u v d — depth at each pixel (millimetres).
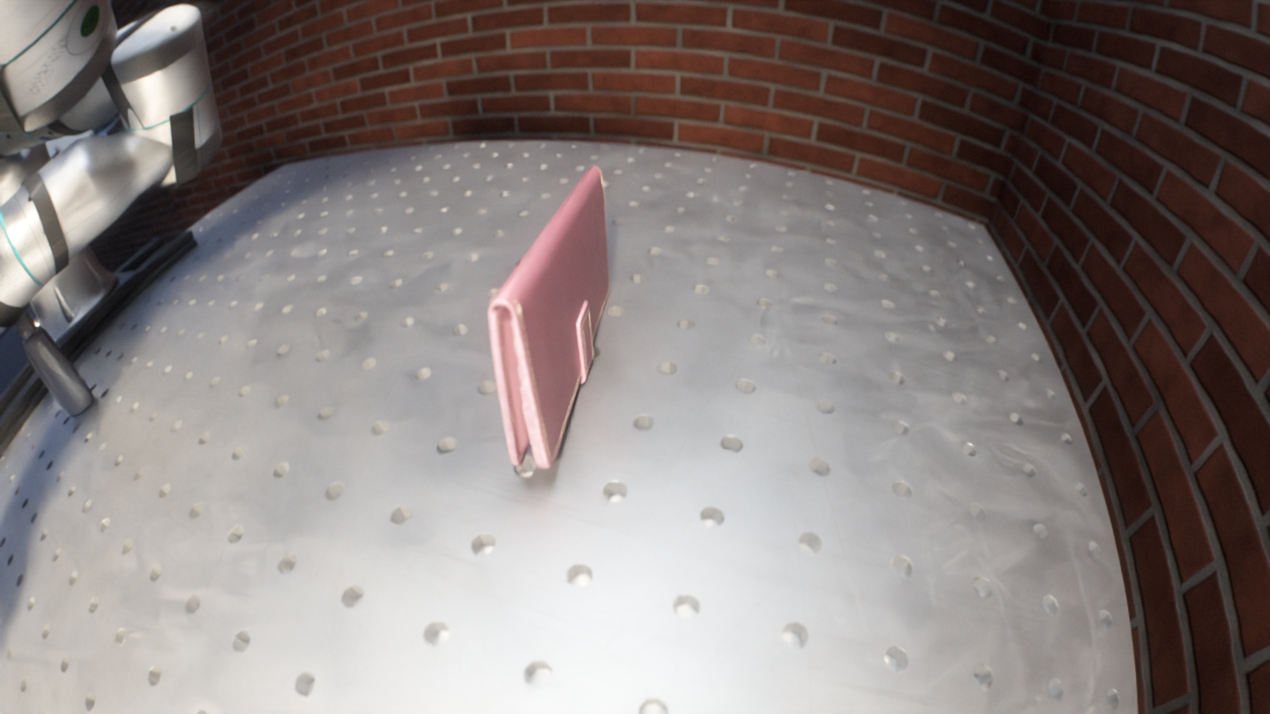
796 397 302
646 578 231
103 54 99
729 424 288
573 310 263
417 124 1179
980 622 211
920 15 609
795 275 392
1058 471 268
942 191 917
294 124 1222
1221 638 213
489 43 940
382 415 296
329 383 317
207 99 267
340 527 247
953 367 326
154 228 1966
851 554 237
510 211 473
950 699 190
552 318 225
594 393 303
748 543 242
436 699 196
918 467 269
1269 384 180
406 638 212
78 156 179
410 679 201
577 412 294
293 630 211
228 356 349
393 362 327
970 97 708
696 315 352
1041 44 517
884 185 971
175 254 509
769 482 263
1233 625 201
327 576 230
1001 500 255
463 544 242
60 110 98
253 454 280
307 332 358
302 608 219
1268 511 179
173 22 166
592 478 265
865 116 856
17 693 154
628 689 201
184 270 490
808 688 199
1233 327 226
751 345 332
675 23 815
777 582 229
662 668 206
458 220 466
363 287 394
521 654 210
